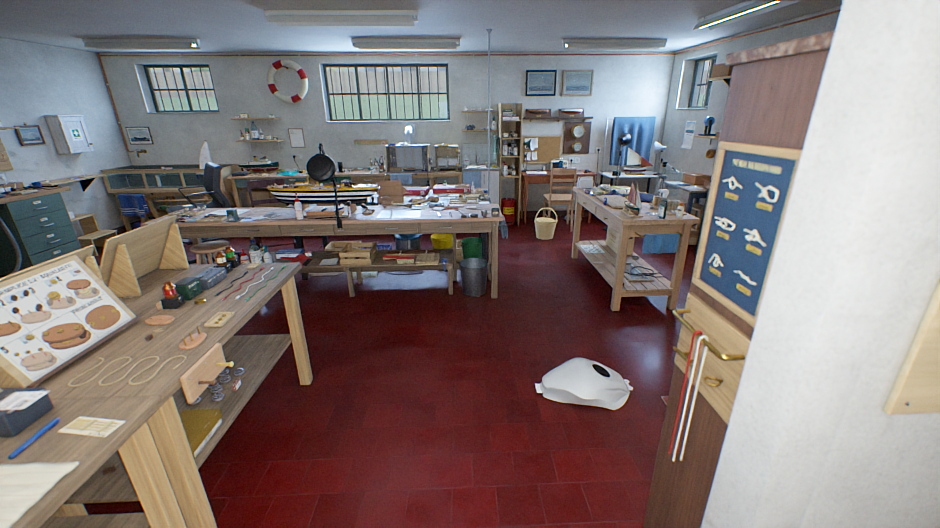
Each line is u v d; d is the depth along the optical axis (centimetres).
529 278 420.8
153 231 209.2
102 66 556.0
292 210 371.8
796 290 82.6
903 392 86.1
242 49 536.6
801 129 86.4
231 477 193.8
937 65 61.5
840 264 72.9
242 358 227.2
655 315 343.3
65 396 126.8
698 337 113.0
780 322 86.9
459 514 175.2
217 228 342.2
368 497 183.2
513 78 585.0
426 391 252.2
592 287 398.3
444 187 460.3
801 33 367.0
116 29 403.0
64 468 100.7
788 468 90.7
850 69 70.1
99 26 388.6
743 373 98.9
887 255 72.7
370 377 265.9
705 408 123.5
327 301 373.0
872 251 72.3
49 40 460.6
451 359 284.5
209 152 566.6
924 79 62.2
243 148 603.1
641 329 321.6
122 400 124.8
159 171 552.5
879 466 95.9
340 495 184.3
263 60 562.9
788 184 89.3
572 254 475.6
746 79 102.7
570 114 601.4
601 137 620.0
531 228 599.0
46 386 131.5
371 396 248.2
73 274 156.5
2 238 404.4
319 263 368.9
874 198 68.7
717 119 489.7
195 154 603.2
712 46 496.2
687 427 122.7
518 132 583.9
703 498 125.6
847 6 70.4
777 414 88.3
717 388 114.8
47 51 484.8
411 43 465.1
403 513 175.8
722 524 108.4
